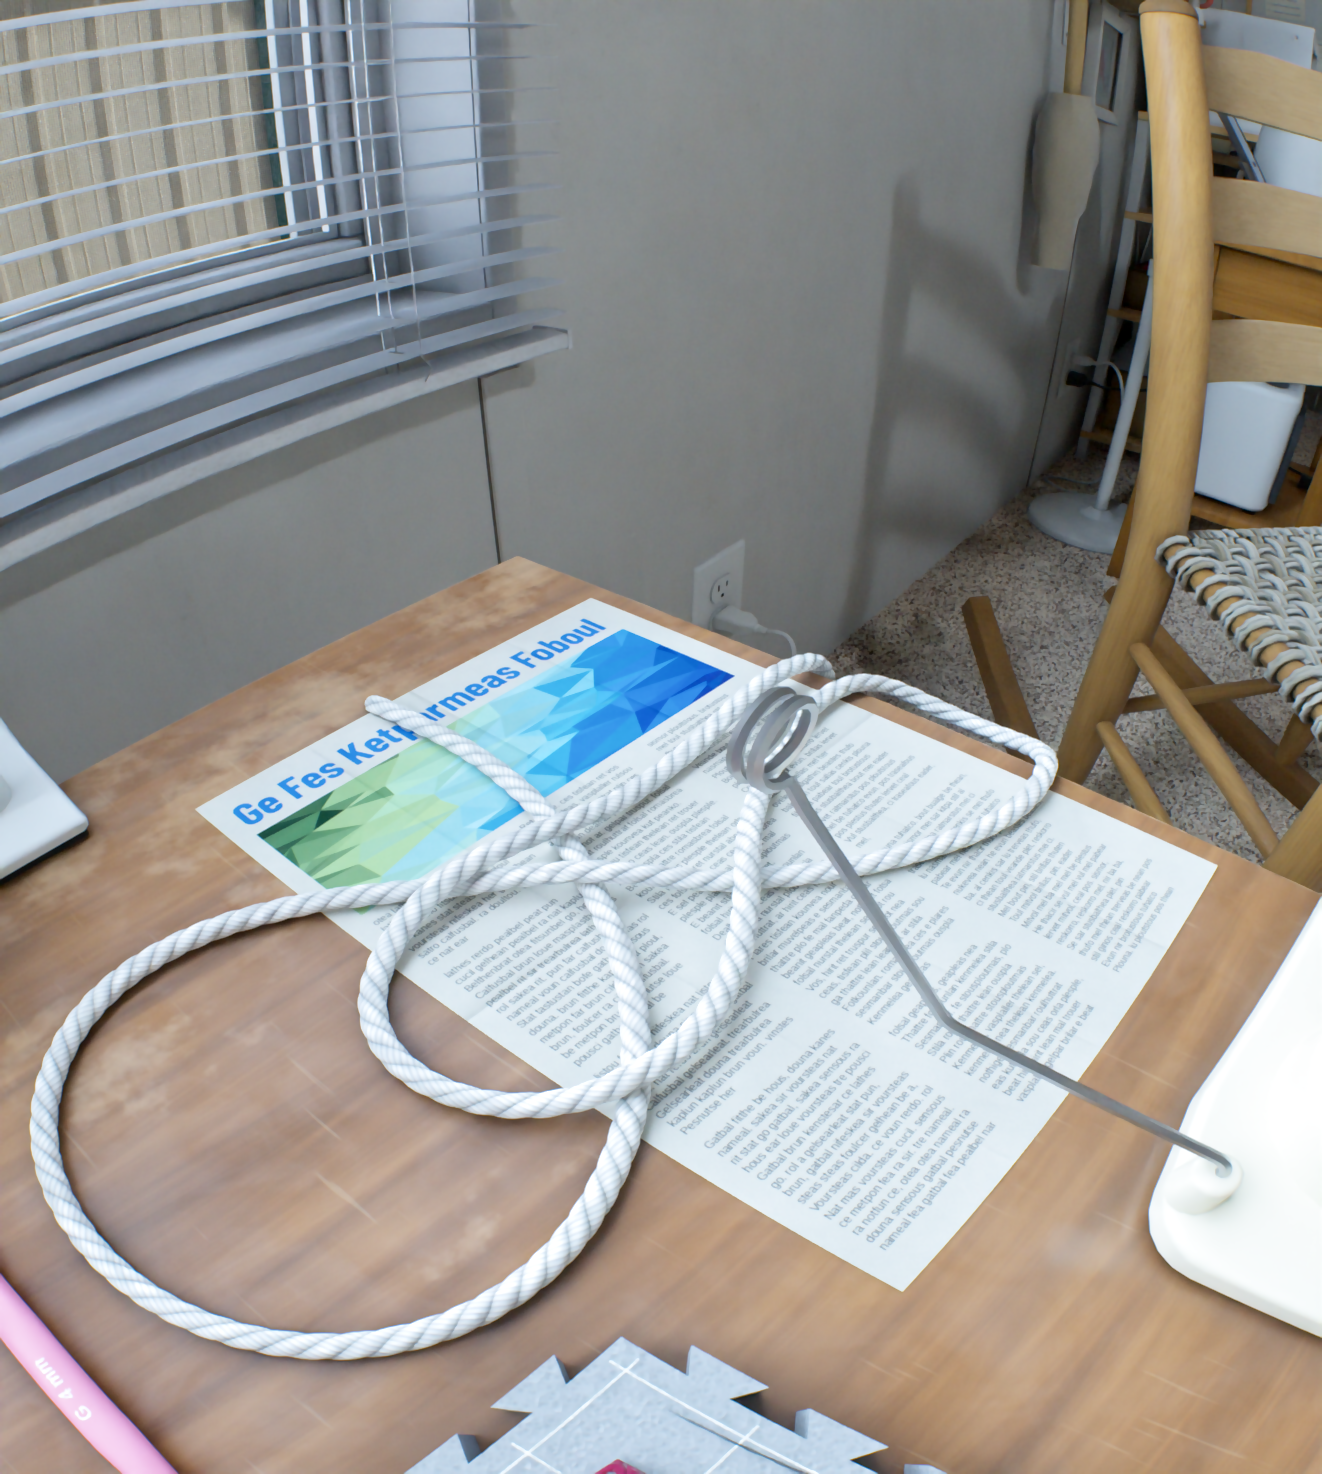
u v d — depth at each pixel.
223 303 0.458
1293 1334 0.146
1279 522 1.212
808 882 0.256
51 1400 0.137
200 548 0.449
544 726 0.314
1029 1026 0.221
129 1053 0.213
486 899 0.257
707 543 0.842
